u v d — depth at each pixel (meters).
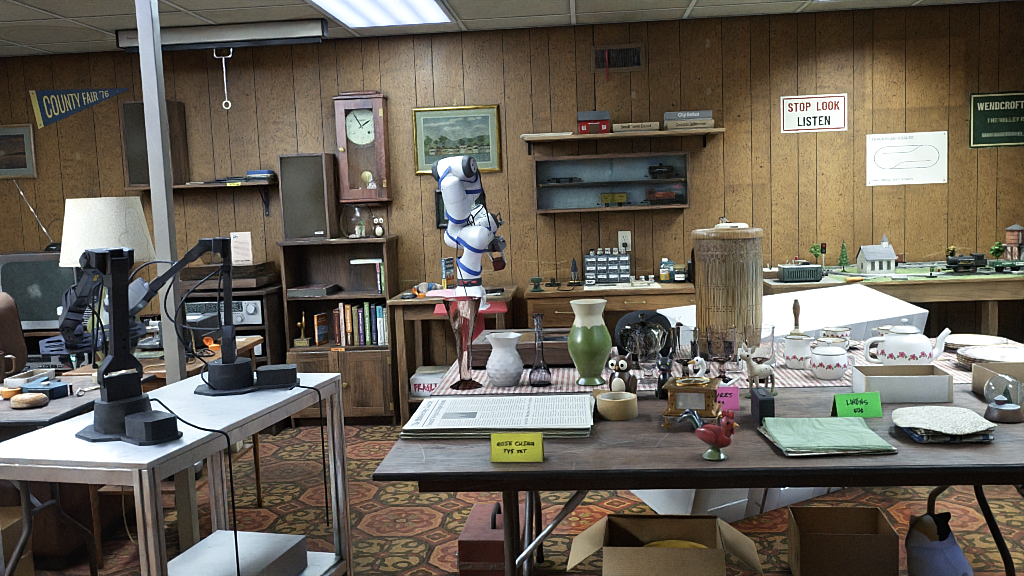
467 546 2.822
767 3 4.731
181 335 3.071
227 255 2.655
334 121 5.287
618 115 5.155
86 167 5.435
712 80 5.094
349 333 5.154
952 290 4.252
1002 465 1.697
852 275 4.526
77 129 5.414
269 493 4.046
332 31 5.029
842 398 2.068
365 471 4.316
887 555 2.781
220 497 3.005
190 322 3.543
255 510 3.829
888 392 2.190
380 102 5.125
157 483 1.993
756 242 2.750
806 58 5.041
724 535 2.844
